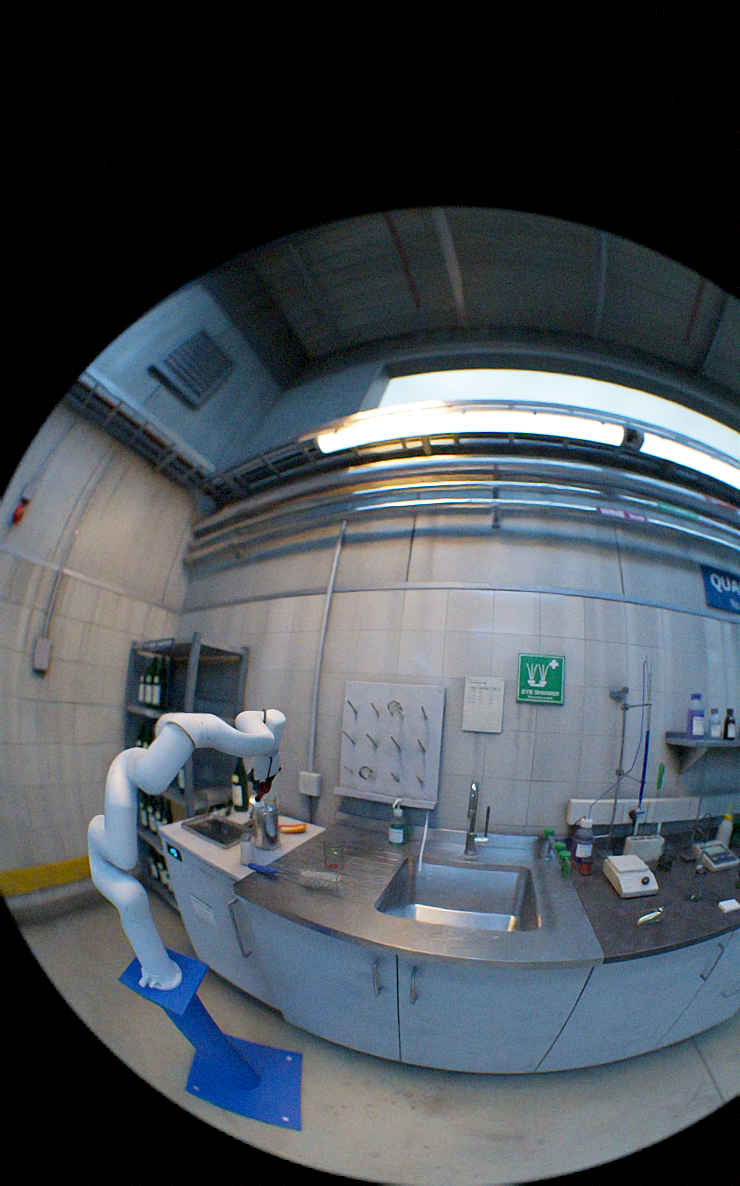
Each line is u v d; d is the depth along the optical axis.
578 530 1.237
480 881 1.019
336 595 1.379
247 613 1.463
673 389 1.233
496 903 1.003
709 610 1.115
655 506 1.067
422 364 1.631
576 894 0.776
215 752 1.438
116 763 0.352
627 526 1.202
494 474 1.226
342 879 0.806
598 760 1.162
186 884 0.736
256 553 1.496
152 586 1.275
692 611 1.128
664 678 1.139
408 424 1.007
